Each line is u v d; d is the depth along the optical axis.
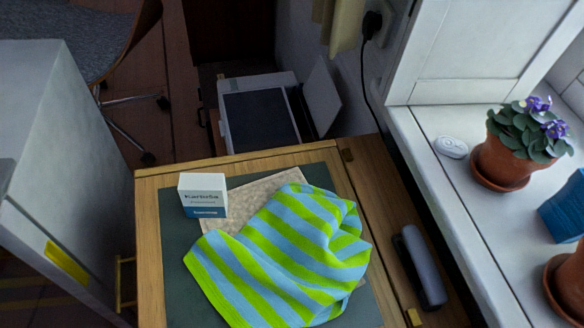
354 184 0.778
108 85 1.929
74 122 0.844
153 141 1.745
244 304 0.615
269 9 1.695
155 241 0.679
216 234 0.636
